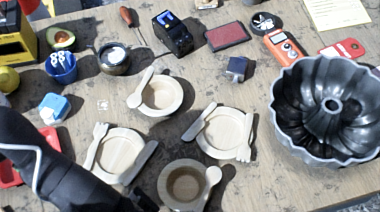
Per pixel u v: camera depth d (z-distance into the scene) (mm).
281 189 861
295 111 944
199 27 1098
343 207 974
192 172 868
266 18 1099
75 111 975
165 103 971
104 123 956
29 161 611
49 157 629
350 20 1090
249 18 1109
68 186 628
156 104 970
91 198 636
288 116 942
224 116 949
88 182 643
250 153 886
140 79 1017
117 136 926
